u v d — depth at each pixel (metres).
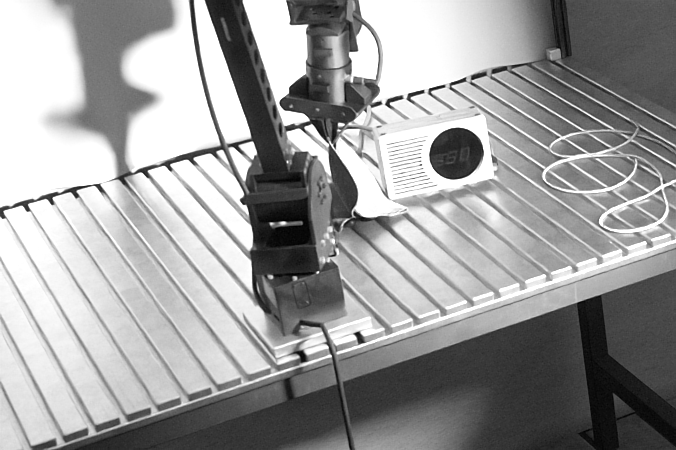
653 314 3.417
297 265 2.150
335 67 2.381
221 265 2.440
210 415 2.129
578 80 2.909
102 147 2.722
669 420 3.004
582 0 3.112
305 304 2.164
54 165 2.723
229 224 2.534
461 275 2.298
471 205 2.498
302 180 2.129
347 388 3.152
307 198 2.134
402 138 2.487
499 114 2.809
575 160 2.603
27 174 2.716
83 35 2.656
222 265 2.440
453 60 2.960
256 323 2.206
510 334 3.277
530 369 3.324
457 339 2.254
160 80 2.754
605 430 3.294
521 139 2.702
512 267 2.302
